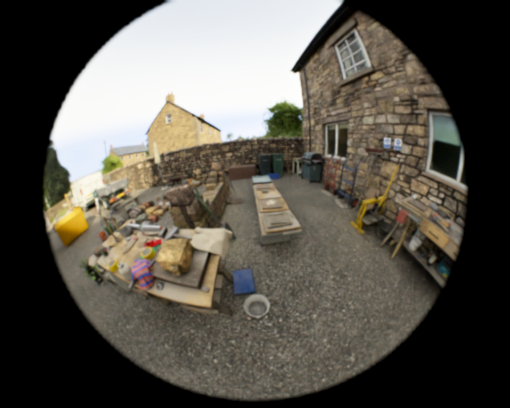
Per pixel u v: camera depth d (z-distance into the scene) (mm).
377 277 695
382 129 1268
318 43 1443
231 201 2979
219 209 2258
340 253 1229
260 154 4864
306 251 1395
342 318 484
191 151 4849
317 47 1647
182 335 408
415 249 495
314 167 3454
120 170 4526
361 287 694
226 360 269
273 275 1131
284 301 815
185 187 1226
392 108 855
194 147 4793
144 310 489
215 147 4868
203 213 1550
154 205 2999
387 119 1072
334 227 1743
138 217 2043
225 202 2848
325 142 3538
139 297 603
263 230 1288
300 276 1066
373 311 382
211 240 742
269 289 967
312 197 2918
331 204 2477
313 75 2727
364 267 902
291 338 452
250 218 2268
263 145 5008
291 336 471
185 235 774
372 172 1786
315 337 406
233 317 683
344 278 885
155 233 763
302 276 1057
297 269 1162
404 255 702
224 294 916
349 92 1702
